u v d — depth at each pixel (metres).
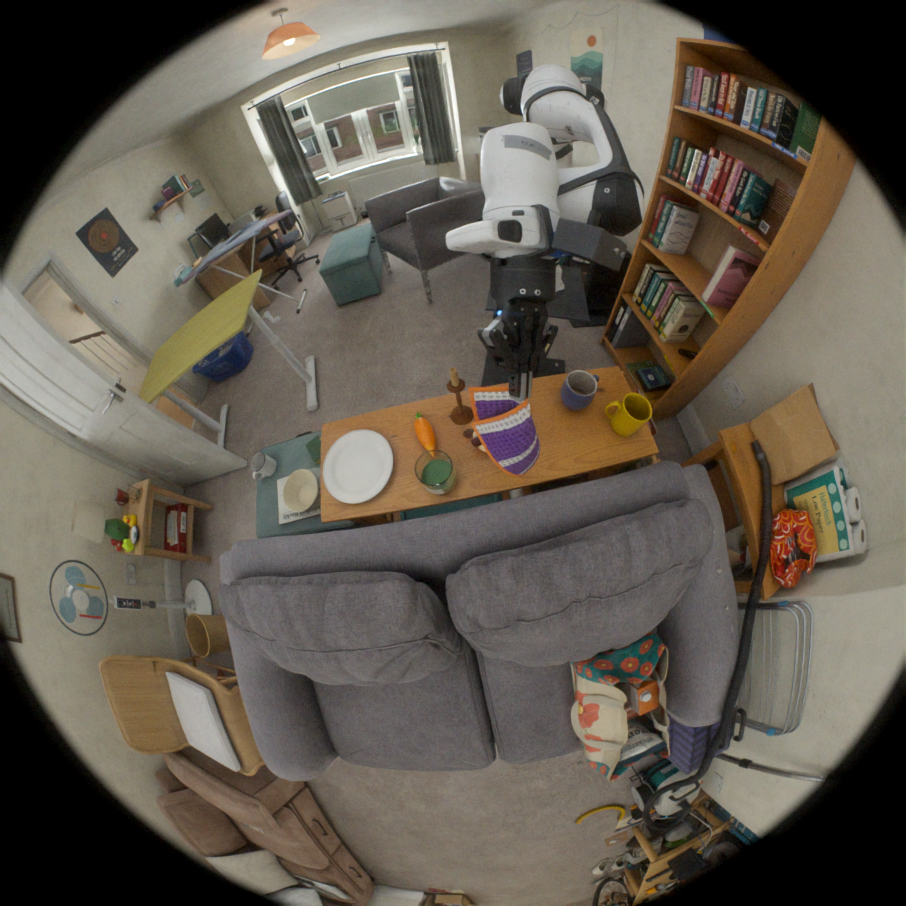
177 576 1.179
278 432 1.541
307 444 0.976
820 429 0.372
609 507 0.531
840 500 0.287
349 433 0.709
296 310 2.047
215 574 1.212
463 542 0.537
